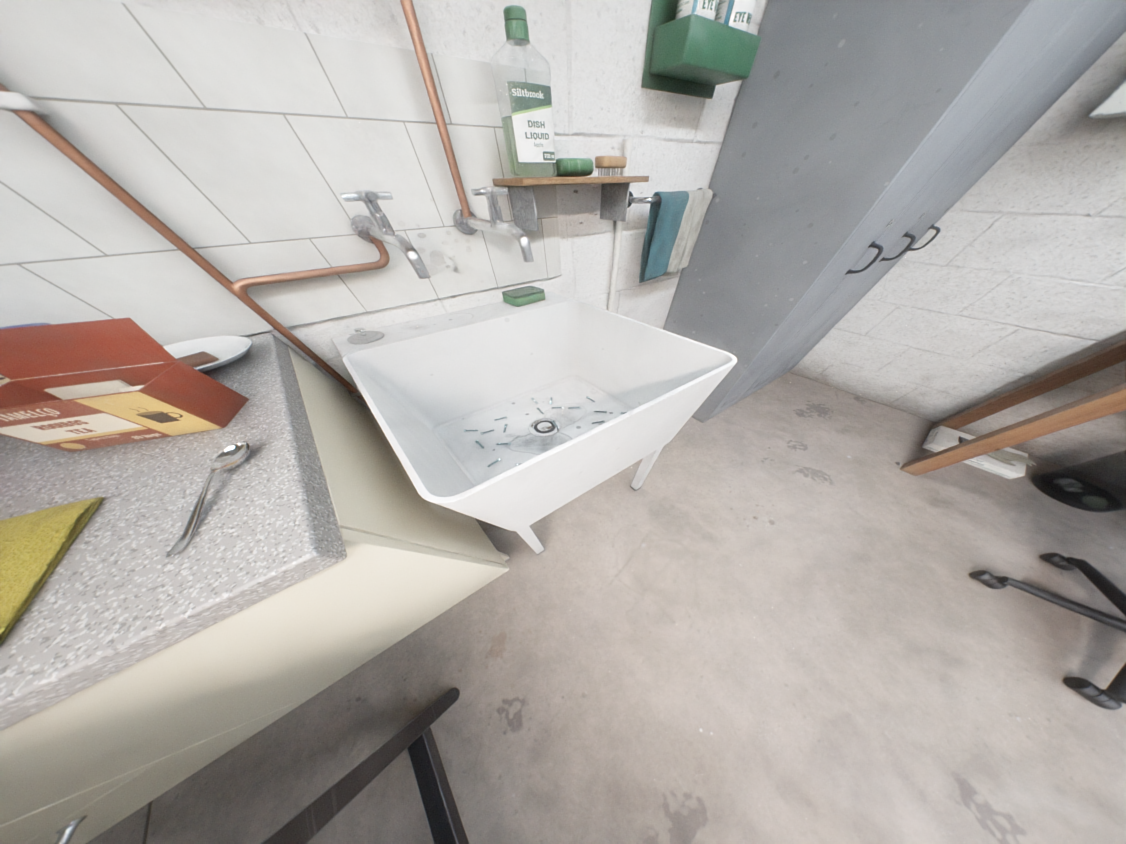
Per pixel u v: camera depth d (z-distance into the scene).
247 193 0.374
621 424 0.371
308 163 0.384
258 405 0.331
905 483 1.153
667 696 0.691
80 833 0.422
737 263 0.870
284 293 0.467
